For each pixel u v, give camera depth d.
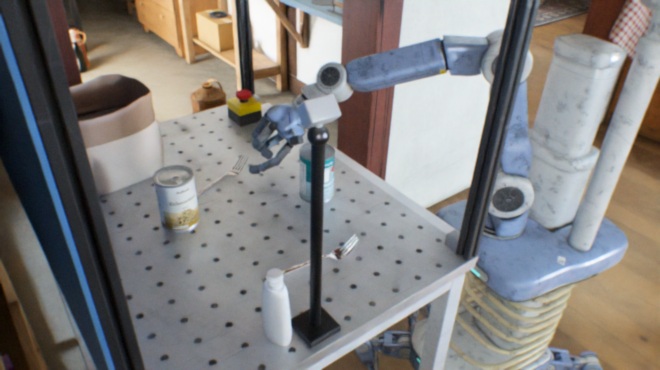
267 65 3.603
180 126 1.389
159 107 3.474
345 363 1.837
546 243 1.226
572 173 1.202
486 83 2.426
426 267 0.961
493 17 2.228
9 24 0.357
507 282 1.134
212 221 1.057
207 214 1.076
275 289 0.748
